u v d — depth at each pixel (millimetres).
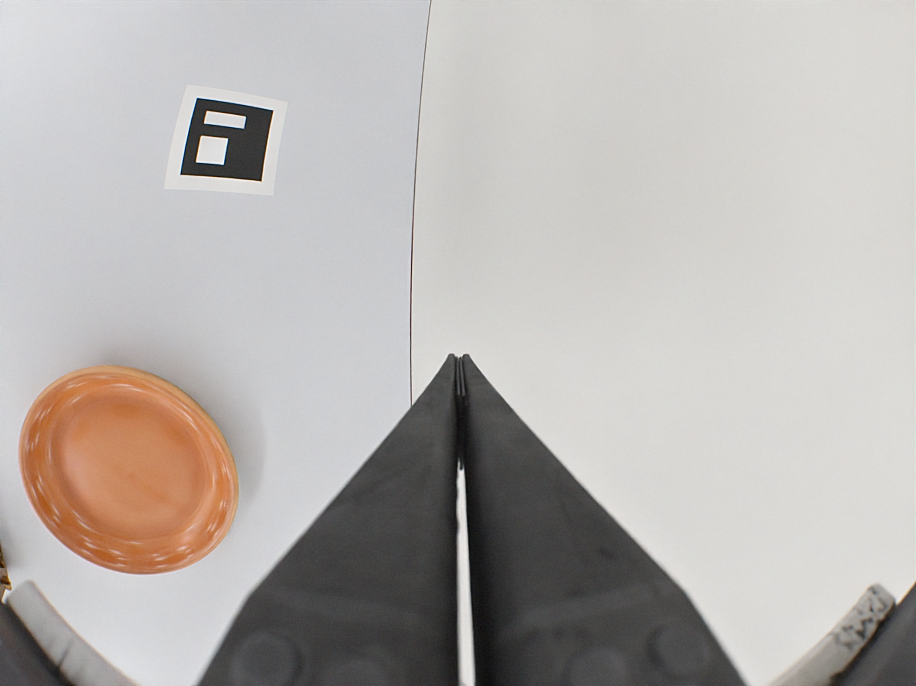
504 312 210
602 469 168
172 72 94
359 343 251
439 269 252
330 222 213
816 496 74
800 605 64
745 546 100
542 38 149
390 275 263
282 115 163
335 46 171
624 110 129
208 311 158
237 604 169
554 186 170
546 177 173
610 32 117
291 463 214
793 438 88
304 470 224
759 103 76
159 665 90
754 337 103
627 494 156
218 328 164
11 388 50
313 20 148
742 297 106
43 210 58
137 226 112
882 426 51
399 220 259
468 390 78
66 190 68
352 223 227
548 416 193
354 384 252
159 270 128
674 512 134
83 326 93
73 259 82
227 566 168
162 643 102
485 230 213
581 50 134
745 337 107
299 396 216
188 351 150
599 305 162
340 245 223
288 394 209
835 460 69
